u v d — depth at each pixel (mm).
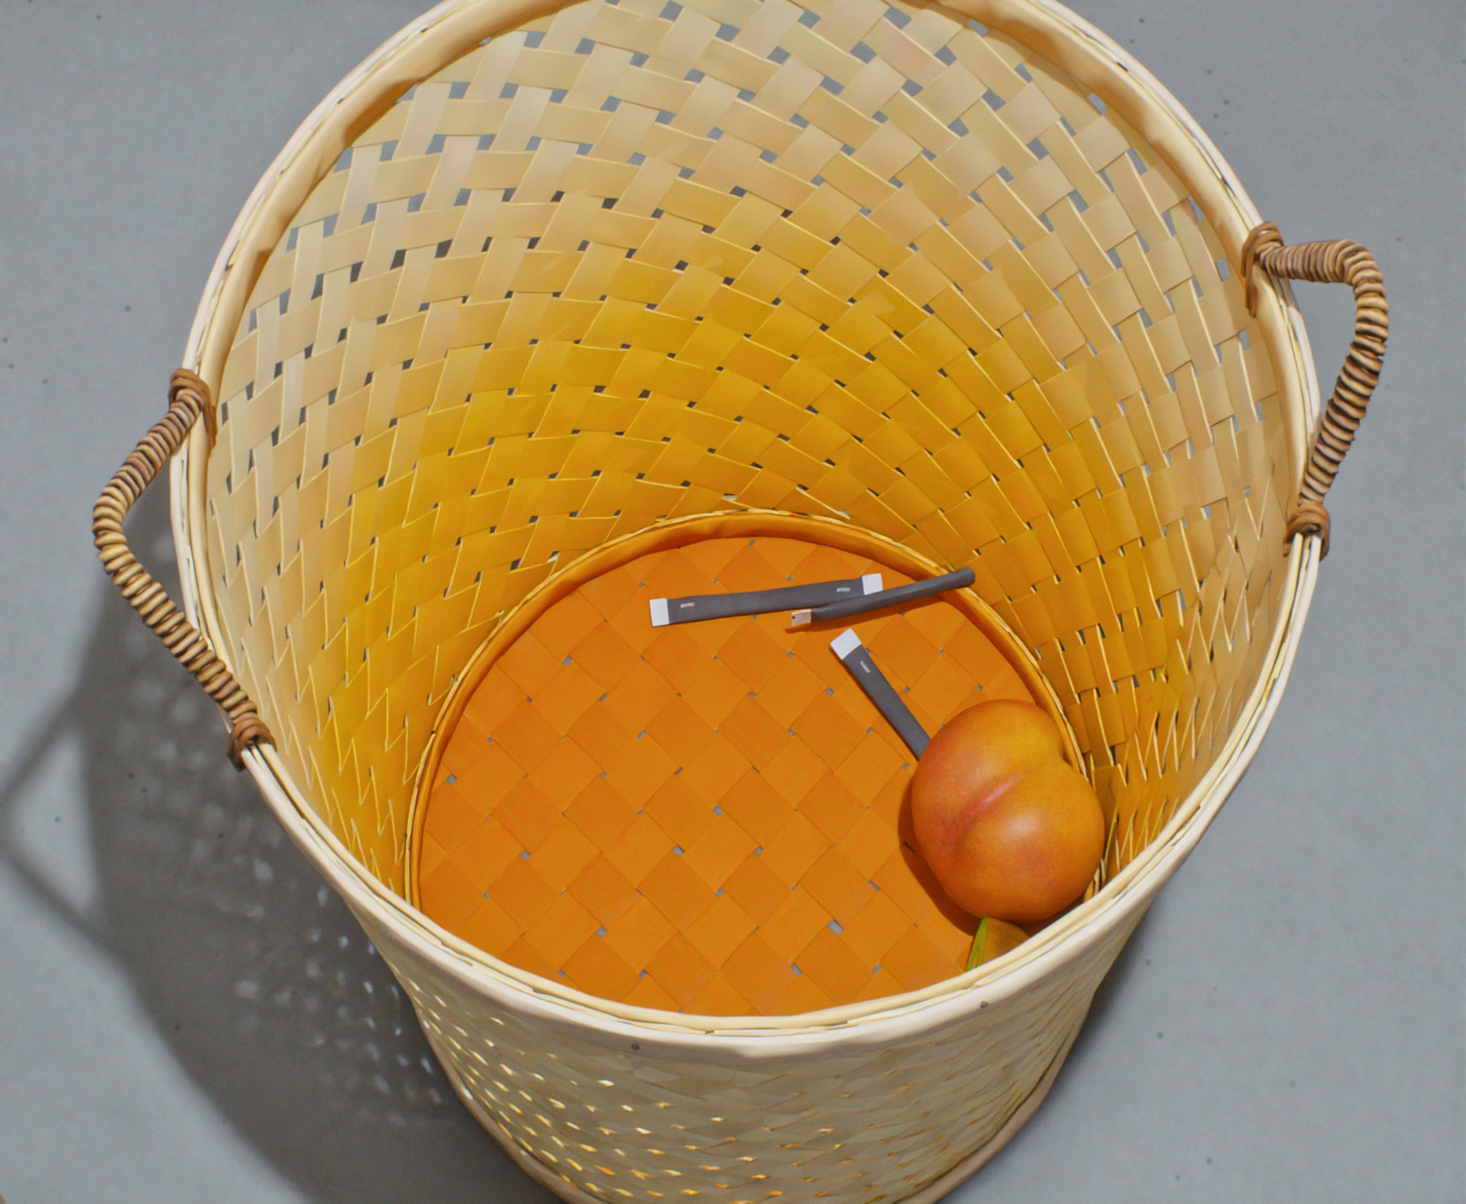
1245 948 1483
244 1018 1475
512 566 1566
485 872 1500
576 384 1455
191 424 1167
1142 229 1284
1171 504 1339
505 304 1391
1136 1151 1445
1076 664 1484
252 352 1245
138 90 1681
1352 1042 1464
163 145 1667
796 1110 1188
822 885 1496
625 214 1385
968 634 1547
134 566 1115
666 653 1544
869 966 1480
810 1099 1174
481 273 1367
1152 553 1371
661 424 1500
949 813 1436
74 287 1633
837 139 1356
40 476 1589
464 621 1507
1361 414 1132
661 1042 1084
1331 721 1528
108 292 1631
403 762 1483
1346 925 1487
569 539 1535
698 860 1501
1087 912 1100
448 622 1493
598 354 1447
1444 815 1508
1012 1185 1439
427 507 1432
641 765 1521
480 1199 1439
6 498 1585
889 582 1558
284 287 1257
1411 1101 1453
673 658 1543
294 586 1316
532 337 1418
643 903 1493
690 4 1299
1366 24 1688
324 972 1483
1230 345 1253
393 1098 1459
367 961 1485
